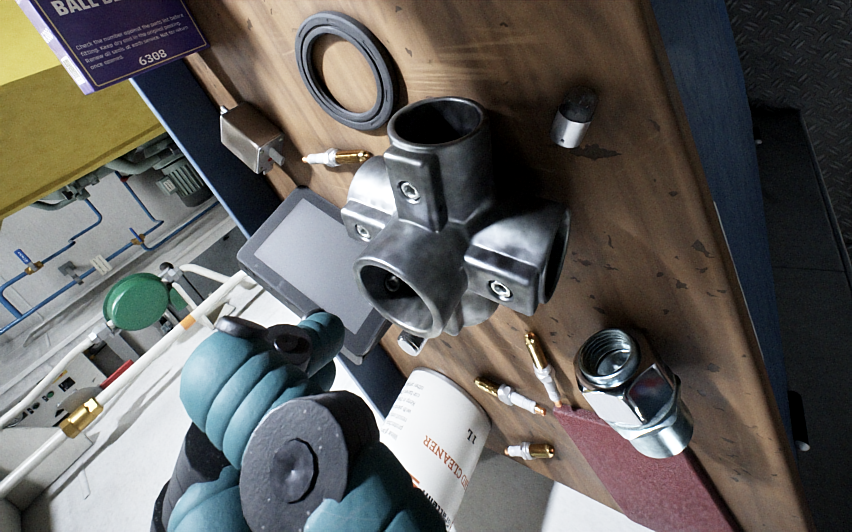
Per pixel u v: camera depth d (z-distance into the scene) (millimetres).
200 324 1226
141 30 307
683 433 211
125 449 867
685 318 215
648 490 311
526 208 191
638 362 216
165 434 850
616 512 415
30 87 1085
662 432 210
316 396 62
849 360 437
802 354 461
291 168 386
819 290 512
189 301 1121
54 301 2187
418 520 53
